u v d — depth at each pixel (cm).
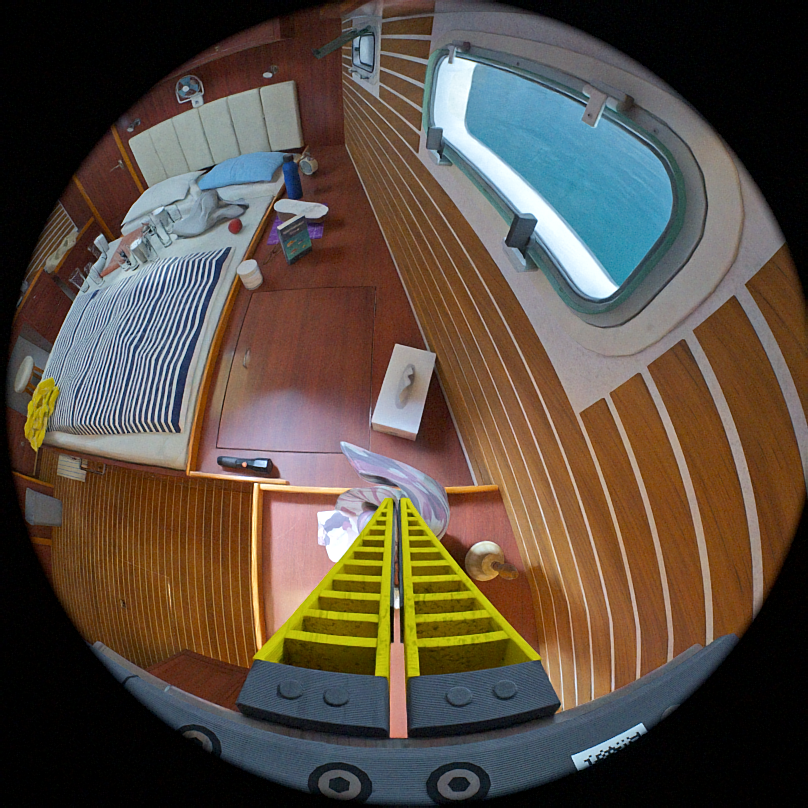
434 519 20.4
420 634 5.7
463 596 6.6
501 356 46.3
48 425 63.5
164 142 102.0
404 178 64.9
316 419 78.9
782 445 8.3
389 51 40.5
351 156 135.9
